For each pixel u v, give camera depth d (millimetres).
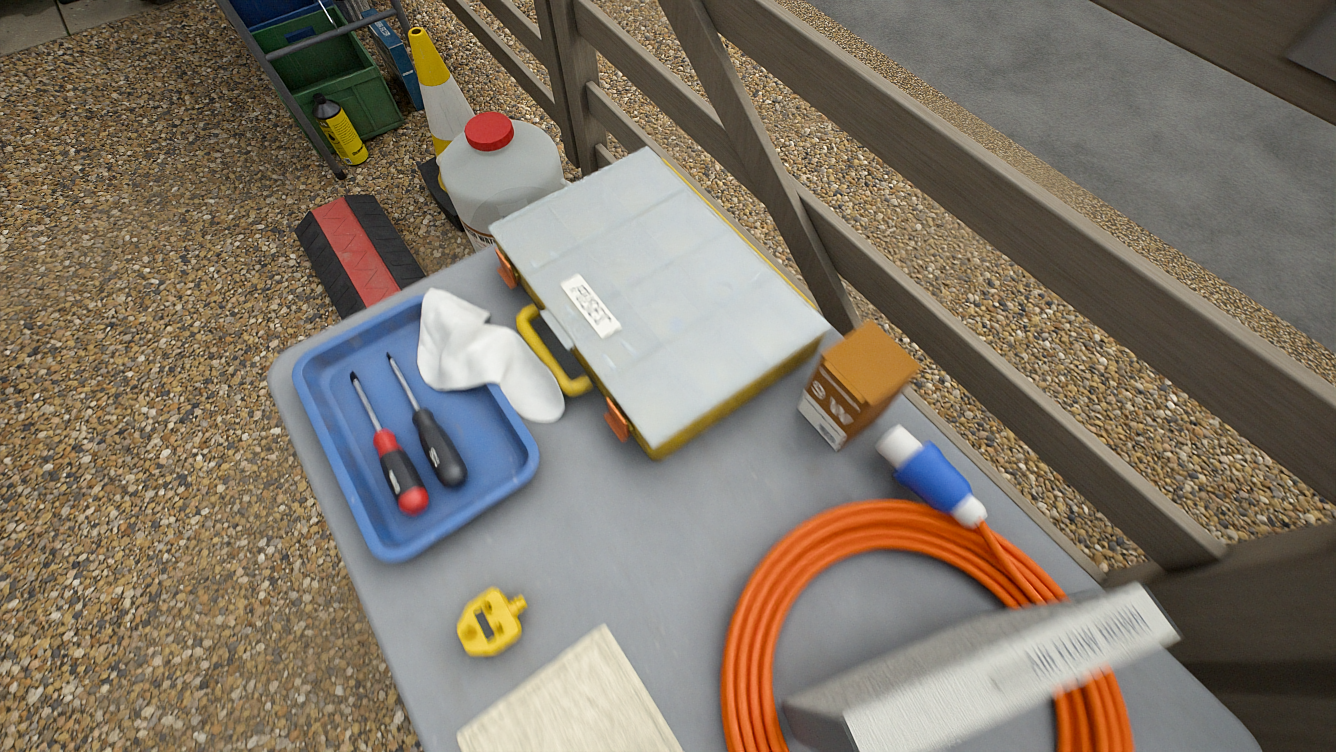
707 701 510
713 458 618
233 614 1249
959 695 333
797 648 529
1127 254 583
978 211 687
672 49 2167
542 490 604
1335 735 628
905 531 561
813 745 427
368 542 551
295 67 2003
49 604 1264
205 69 2149
